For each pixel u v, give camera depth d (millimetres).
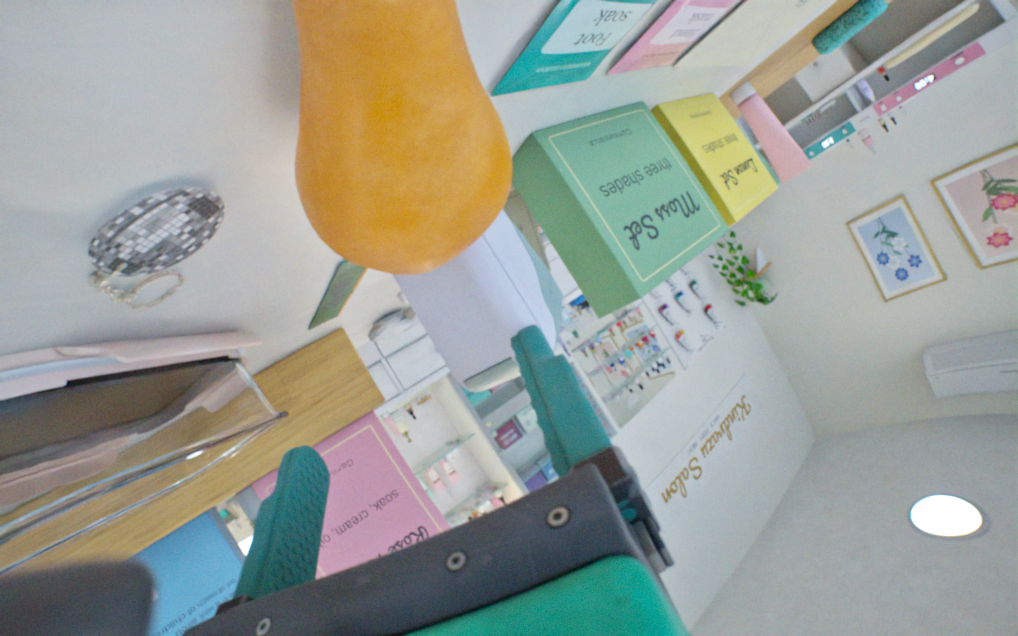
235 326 270
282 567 117
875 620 1685
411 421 2050
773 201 2909
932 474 2153
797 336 3181
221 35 87
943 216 2077
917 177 2105
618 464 95
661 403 2732
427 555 82
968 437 2211
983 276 2040
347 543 413
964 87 1806
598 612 58
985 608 1557
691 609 2355
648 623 54
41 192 92
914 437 2497
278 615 80
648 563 82
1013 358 1961
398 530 438
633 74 277
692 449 2720
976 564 1676
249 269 214
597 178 289
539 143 278
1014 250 1906
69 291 127
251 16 88
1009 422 2152
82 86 77
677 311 3010
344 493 428
